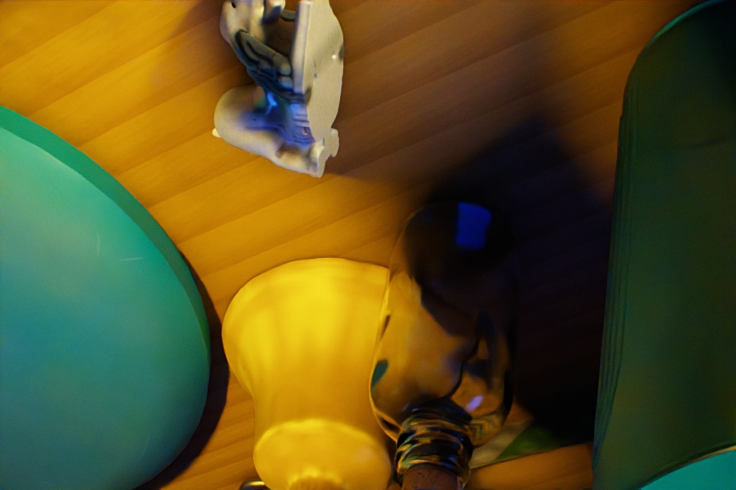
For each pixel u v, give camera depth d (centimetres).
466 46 36.9
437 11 36.2
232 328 44.6
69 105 40.0
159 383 44.9
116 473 48.6
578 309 43.1
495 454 46.7
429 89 38.0
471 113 38.4
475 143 39.1
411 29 36.7
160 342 43.7
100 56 38.6
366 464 40.9
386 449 41.1
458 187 40.3
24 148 39.8
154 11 37.3
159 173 41.4
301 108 35.6
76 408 46.1
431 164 39.8
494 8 35.9
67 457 48.2
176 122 39.9
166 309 43.0
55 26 38.0
